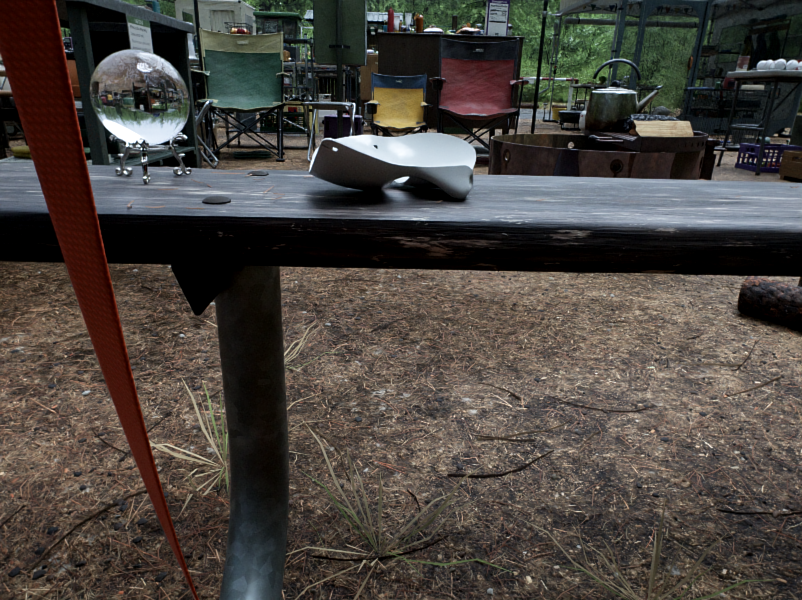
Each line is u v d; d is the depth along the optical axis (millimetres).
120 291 1482
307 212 392
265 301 497
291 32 4750
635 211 428
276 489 562
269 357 517
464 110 4476
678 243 390
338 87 4760
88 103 1586
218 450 850
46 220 374
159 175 526
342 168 413
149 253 383
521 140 2480
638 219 399
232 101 4433
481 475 808
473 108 4517
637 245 390
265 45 4424
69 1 1496
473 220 384
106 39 2302
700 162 1954
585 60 24910
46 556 651
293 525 709
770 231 390
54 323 1275
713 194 514
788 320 1362
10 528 690
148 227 377
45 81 209
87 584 617
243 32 4667
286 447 570
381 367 1118
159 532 691
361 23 4658
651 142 1788
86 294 248
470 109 4495
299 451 853
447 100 4530
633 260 394
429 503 700
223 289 487
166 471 800
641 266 396
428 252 388
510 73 4454
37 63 207
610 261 394
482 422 942
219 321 505
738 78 4427
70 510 720
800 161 4007
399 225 382
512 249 389
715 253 394
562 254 391
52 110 213
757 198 499
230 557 549
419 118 4561
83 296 250
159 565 644
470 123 4884
